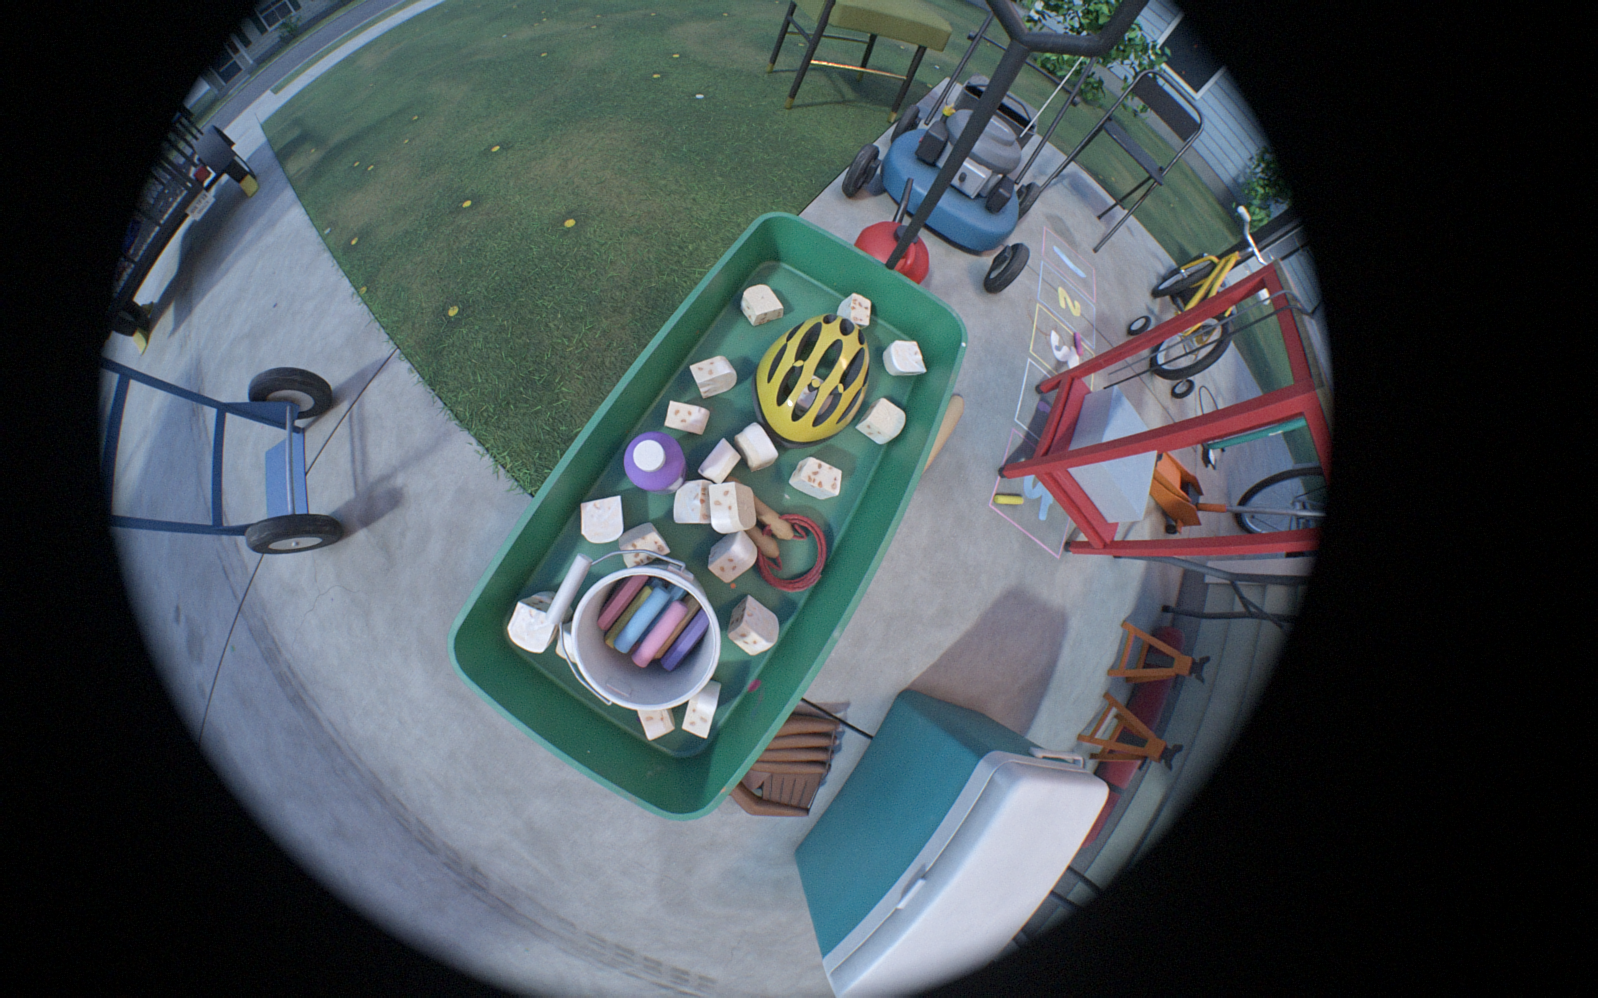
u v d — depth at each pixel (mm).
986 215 851
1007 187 768
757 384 510
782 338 500
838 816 488
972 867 219
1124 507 535
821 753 548
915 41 844
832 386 450
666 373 536
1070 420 674
